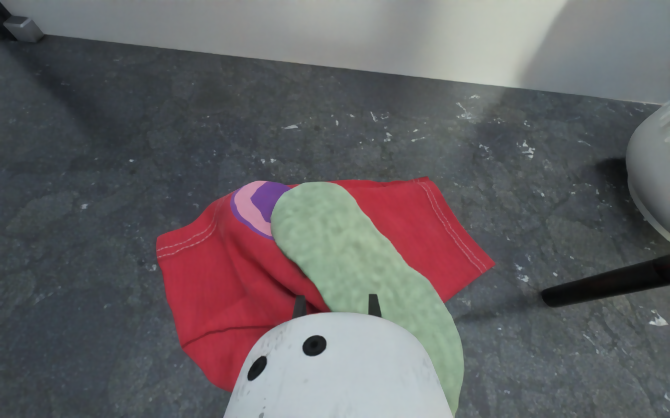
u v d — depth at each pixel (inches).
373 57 12.26
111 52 11.61
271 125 10.49
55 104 9.89
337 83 12.17
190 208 8.42
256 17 10.93
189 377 6.31
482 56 12.10
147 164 9.04
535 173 10.71
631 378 7.32
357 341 3.32
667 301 8.56
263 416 2.64
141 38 11.78
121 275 7.25
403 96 12.21
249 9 10.68
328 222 7.06
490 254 8.73
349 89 12.05
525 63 12.33
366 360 3.09
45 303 6.75
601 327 7.93
